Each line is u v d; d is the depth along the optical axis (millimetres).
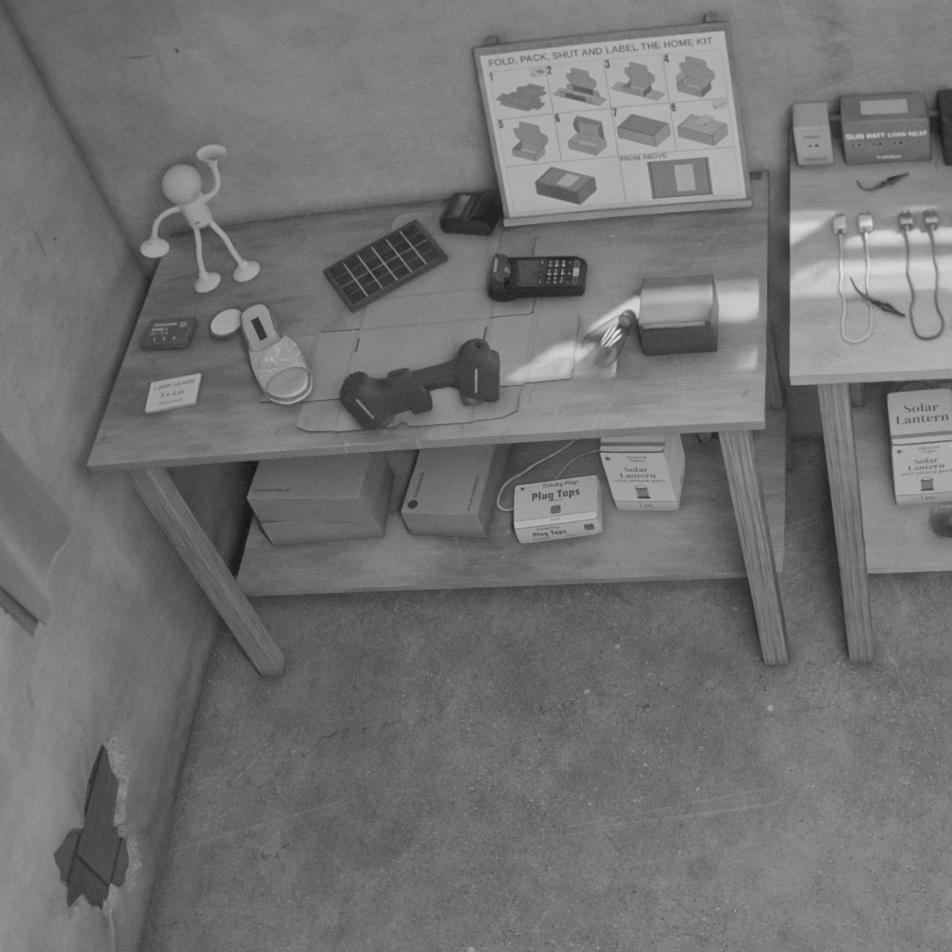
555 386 2552
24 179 2666
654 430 2466
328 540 3241
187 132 2803
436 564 3149
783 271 2955
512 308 2673
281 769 3199
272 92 2707
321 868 3048
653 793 2981
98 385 2946
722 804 2935
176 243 3005
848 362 2313
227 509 3512
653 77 2515
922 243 2420
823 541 3217
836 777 2911
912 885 2753
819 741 2963
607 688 3136
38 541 2472
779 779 2937
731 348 2515
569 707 3131
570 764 3058
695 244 2670
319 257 2873
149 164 2879
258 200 2939
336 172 2862
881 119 2469
